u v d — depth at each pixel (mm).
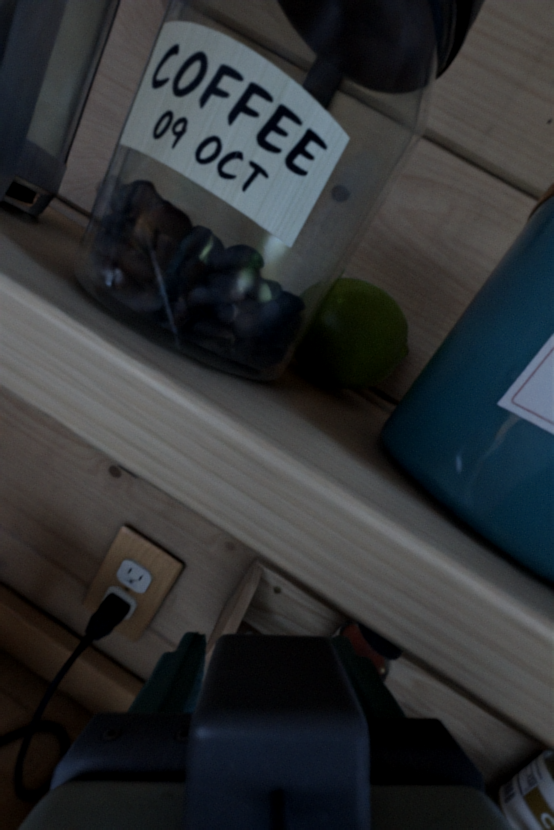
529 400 80
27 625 349
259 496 69
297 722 57
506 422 83
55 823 59
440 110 221
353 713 59
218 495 70
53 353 71
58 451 327
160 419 69
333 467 76
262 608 302
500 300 95
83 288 98
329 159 77
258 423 75
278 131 72
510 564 83
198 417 68
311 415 110
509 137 217
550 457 77
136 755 75
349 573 68
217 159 73
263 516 69
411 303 246
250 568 301
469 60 213
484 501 83
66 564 352
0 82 114
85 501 332
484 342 94
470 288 237
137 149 78
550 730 67
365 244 244
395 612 68
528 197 222
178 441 70
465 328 104
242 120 71
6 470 343
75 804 62
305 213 81
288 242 83
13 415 328
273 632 305
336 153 77
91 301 90
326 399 156
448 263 237
